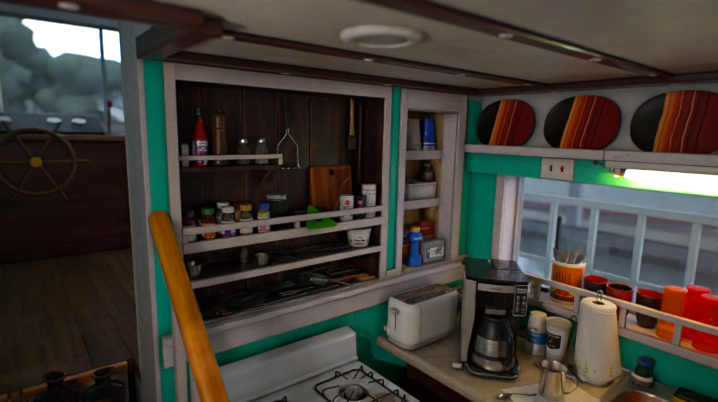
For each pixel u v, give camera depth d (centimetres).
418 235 199.1
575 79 159.4
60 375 137.4
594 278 177.4
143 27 109.7
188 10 75.4
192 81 127.1
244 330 146.1
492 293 156.5
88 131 287.5
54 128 257.6
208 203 148.8
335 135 177.7
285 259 156.5
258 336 149.8
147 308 133.1
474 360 162.2
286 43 100.6
